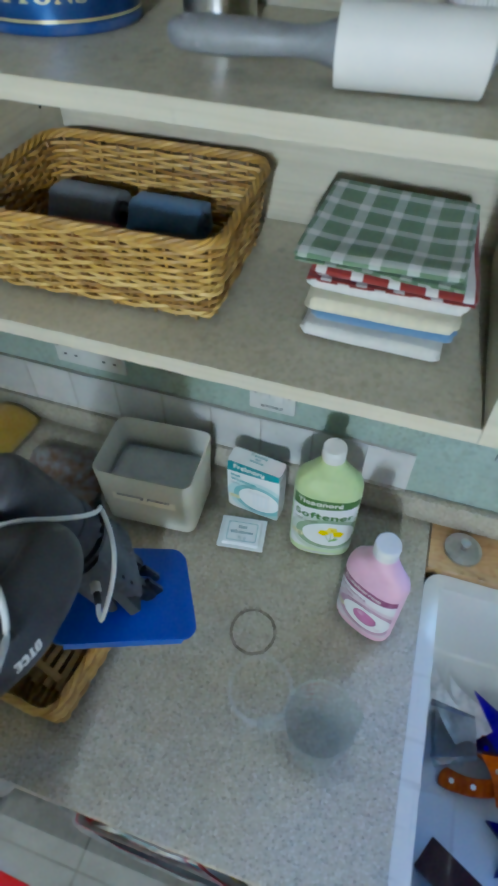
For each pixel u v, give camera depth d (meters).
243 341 0.560
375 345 0.545
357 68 0.368
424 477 1.017
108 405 1.146
